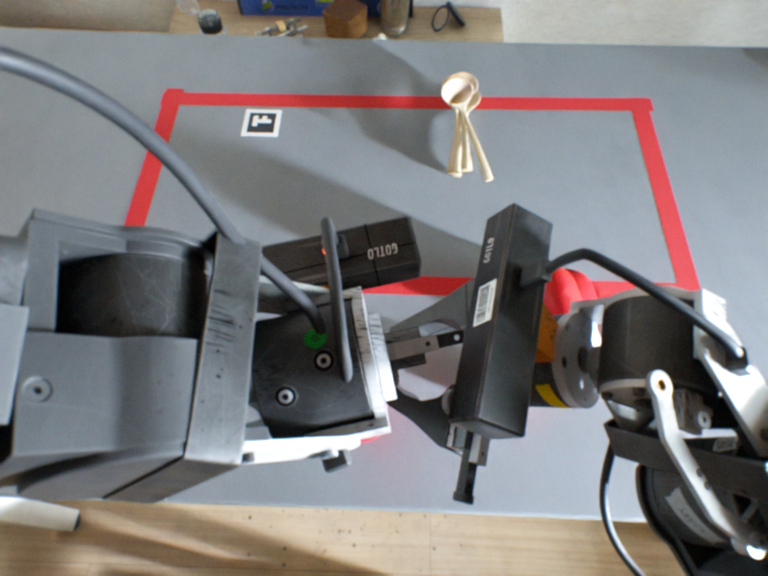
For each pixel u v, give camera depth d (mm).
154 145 160
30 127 799
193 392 166
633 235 710
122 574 1210
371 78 850
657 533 299
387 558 1224
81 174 757
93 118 808
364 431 227
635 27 1498
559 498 555
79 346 153
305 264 292
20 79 847
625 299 288
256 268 202
